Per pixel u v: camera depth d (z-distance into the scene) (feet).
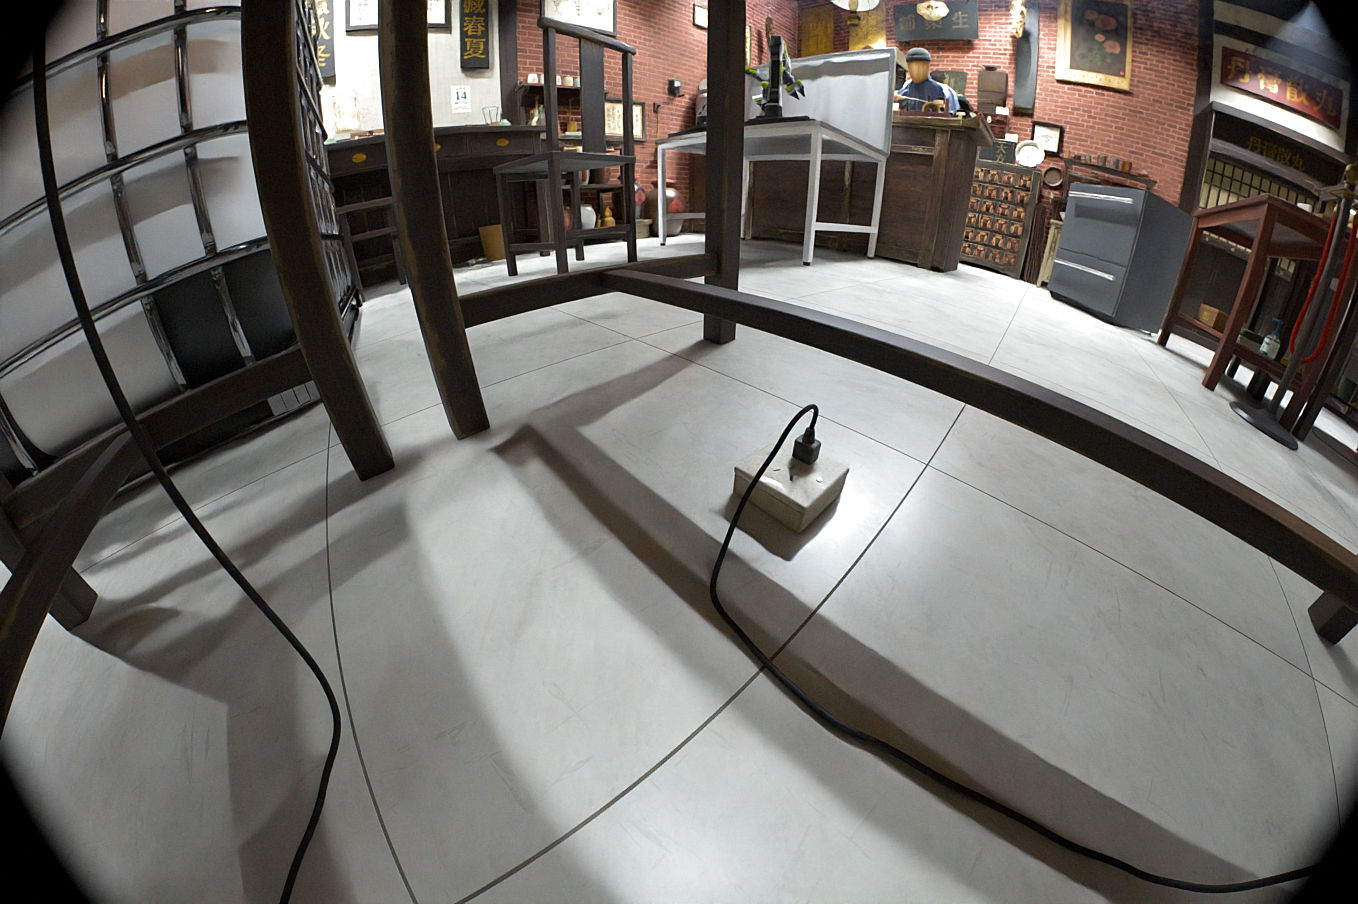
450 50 5.241
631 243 5.544
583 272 1.702
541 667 0.778
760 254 6.963
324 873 0.299
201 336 1.237
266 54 0.475
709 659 0.814
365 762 0.515
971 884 0.344
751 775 0.592
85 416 0.758
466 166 6.202
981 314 3.918
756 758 0.621
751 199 9.661
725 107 1.736
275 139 0.635
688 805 0.546
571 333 2.769
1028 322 3.905
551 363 2.280
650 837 0.493
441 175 6.561
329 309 0.994
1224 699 0.397
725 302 1.282
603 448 1.526
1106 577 0.867
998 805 0.446
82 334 0.644
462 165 5.993
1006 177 7.674
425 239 1.139
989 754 0.549
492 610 0.895
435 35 4.860
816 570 1.027
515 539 1.110
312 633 0.737
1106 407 1.945
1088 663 0.656
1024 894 0.293
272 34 0.452
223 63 0.716
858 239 8.120
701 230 11.403
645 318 3.064
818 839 0.477
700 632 0.875
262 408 1.882
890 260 7.922
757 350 2.455
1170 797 0.300
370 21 3.855
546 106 3.546
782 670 0.785
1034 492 1.256
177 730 0.369
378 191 5.816
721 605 0.925
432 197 1.088
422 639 0.795
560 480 1.355
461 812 0.485
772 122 5.148
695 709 0.713
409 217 1.064
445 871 0.383
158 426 0.653
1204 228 3.027
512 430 1.636
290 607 0.784
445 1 4.496
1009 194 7.830
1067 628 0.757
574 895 0.392
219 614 0.687
